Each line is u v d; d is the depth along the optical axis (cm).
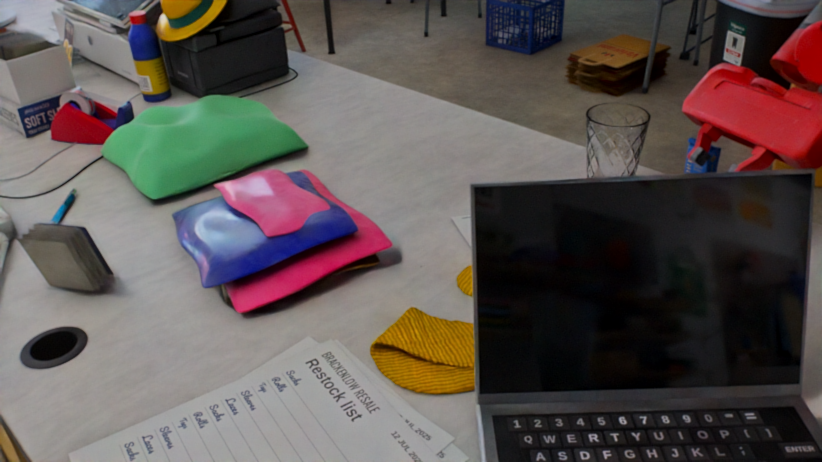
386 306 84.2
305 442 67.3
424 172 112.1
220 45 138.2
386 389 72.8
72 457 67.1
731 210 64.6
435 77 399.1
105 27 151.8
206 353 78.9
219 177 110.9
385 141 122.3
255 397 72.5
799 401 67.1
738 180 64.1
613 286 66.2
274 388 73.5
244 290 84.5
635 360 67.5
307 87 145.8
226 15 138.2
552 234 65.5
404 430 67.9
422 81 394.9
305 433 68.2
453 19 490.9
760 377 67.4
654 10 484.4
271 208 92.4
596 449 63.5
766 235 65.0
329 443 67.0
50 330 83.3
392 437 67.2
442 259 91.8
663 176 64.3
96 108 129.1
